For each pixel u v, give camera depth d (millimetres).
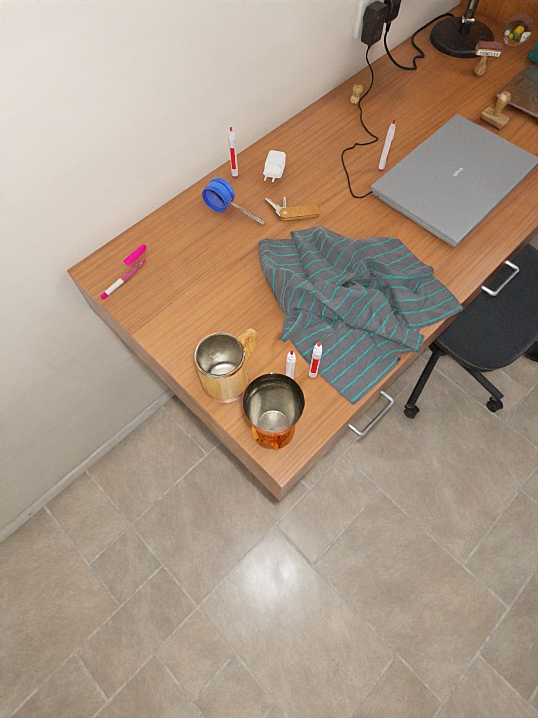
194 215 961
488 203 941
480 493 1481
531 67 1147
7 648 1298
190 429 1578
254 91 952
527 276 1289
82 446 1416
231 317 851
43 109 669
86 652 1293
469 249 918
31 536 1429
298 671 1272
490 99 1121
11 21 571
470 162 994
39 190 748
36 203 760
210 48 806
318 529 1434
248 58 883
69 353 1076
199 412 844
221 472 1514
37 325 943
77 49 648
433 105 1112
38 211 772
